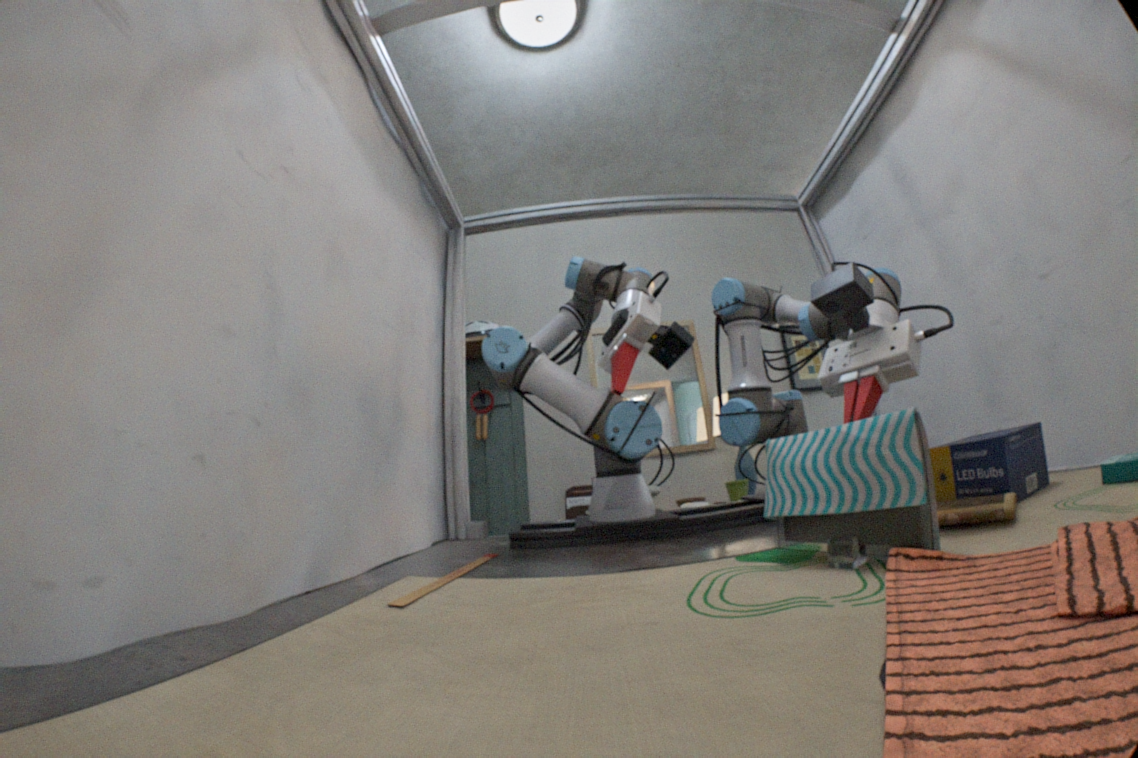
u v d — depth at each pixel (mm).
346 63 419
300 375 372
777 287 1907
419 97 1386
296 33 295
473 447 1915
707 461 1742
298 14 286
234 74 223
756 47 1099
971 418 416
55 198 99
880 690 90
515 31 1059
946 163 372
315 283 405
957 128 316
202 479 224
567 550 565
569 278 630
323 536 370
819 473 279
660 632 217
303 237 373
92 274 134
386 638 225
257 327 298
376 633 233
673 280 2006
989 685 53
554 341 713
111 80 110
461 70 1279
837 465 263
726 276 1968
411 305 702
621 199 899
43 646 67
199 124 200
